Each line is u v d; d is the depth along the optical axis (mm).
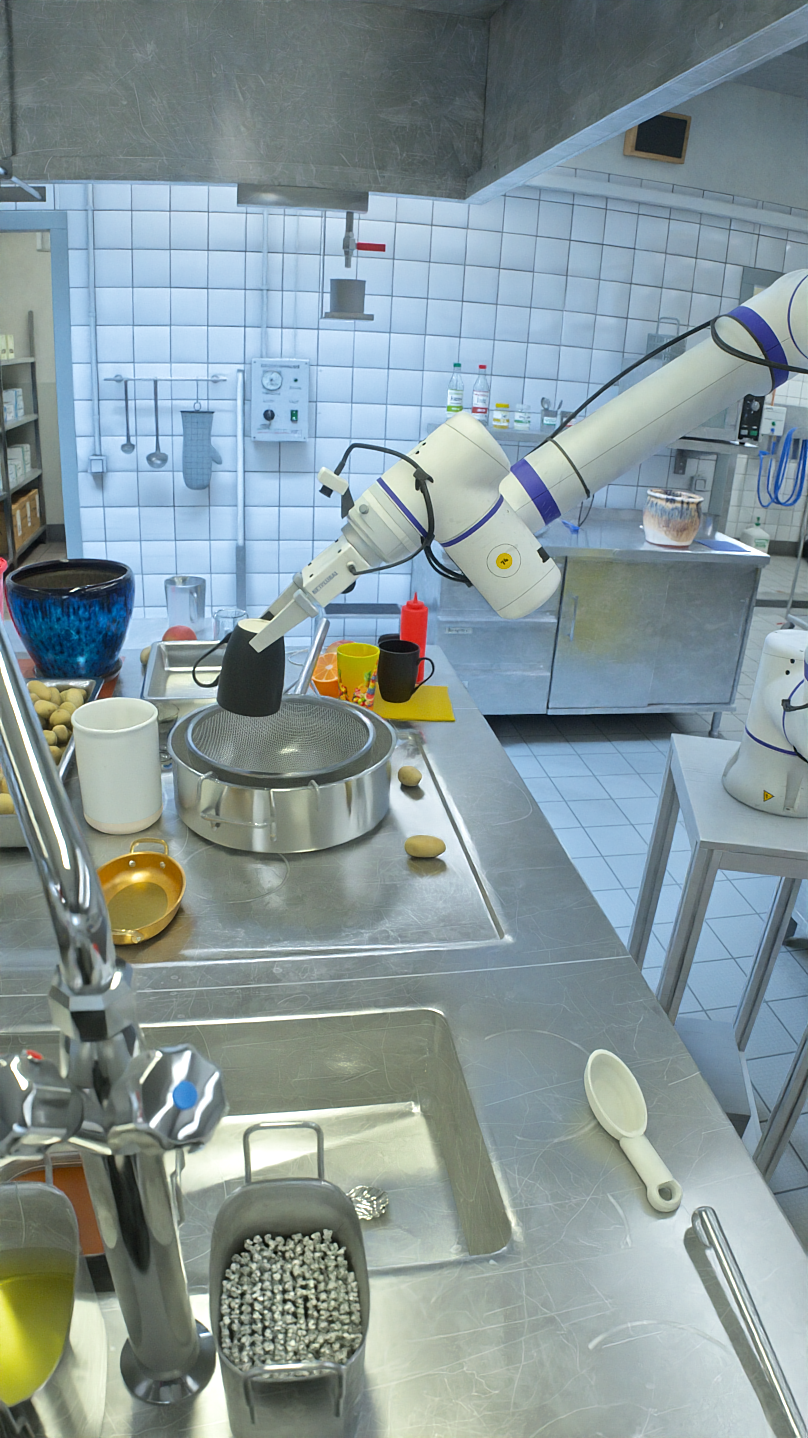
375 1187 897
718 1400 562
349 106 1768
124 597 1663
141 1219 466
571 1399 565
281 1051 941
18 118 1658
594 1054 828
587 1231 699
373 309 3465
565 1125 807
